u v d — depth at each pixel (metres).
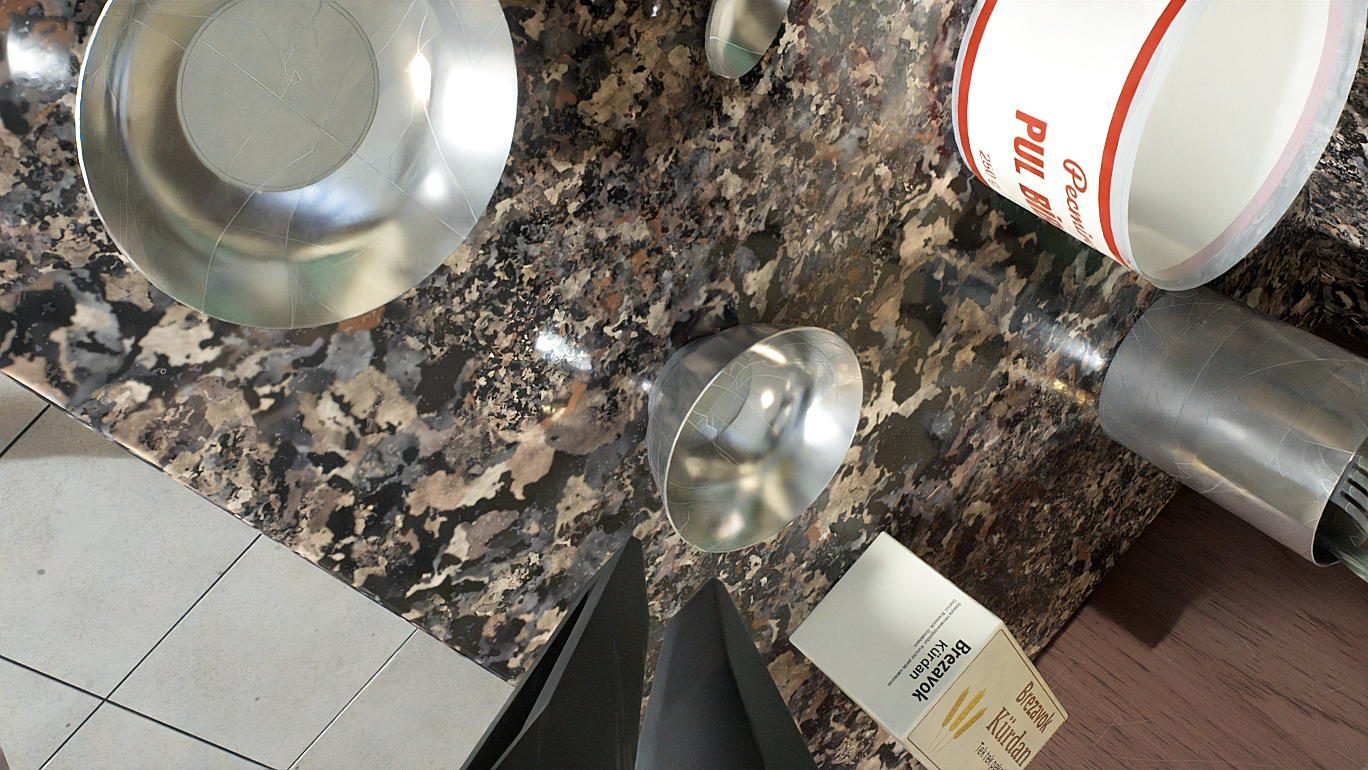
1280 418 0.568
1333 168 0.639
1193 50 0.503
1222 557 0.754
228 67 0.296
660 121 0.388
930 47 0.445
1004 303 0.549
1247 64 0.488
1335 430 0.552
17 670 1.376
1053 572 0.703
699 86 0.391
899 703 0.529
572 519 0.447
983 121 0.452
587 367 0.417
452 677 1.799
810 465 0.462
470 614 0.438
